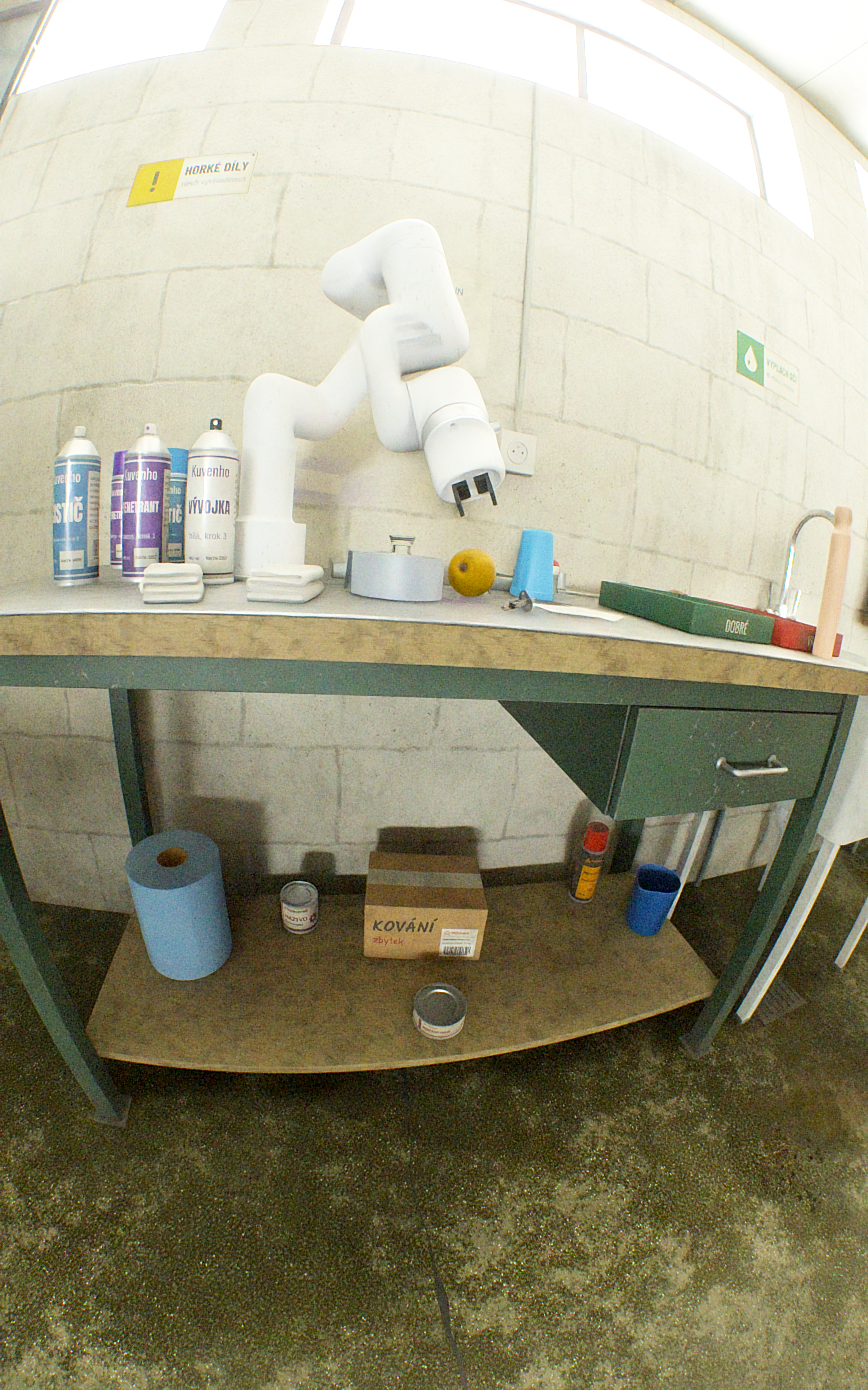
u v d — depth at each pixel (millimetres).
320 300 793
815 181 780
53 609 347
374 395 457
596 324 906
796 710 604
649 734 551
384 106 631
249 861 1143
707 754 584
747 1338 251
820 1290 273
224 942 856
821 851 814
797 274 913
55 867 1037
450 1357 323
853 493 1188
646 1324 337
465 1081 836
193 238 681
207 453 501
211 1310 335
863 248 888
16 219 515
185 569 400
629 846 1262
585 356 928
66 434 758
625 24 595
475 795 1211
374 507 954
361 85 593
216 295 742
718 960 1157
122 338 723
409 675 469
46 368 694
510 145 715
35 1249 296
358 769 1126
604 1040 935
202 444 501
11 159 421
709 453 1054
